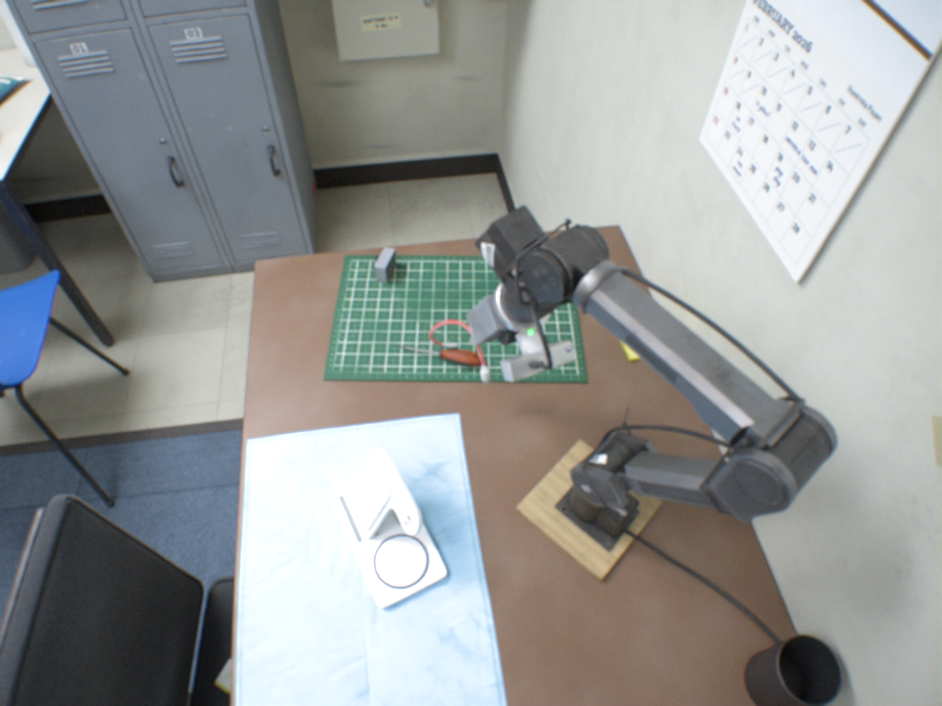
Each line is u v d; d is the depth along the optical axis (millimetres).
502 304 717
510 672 748
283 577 816
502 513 878
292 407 983
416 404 990
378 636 772
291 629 775
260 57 1555
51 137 2081
